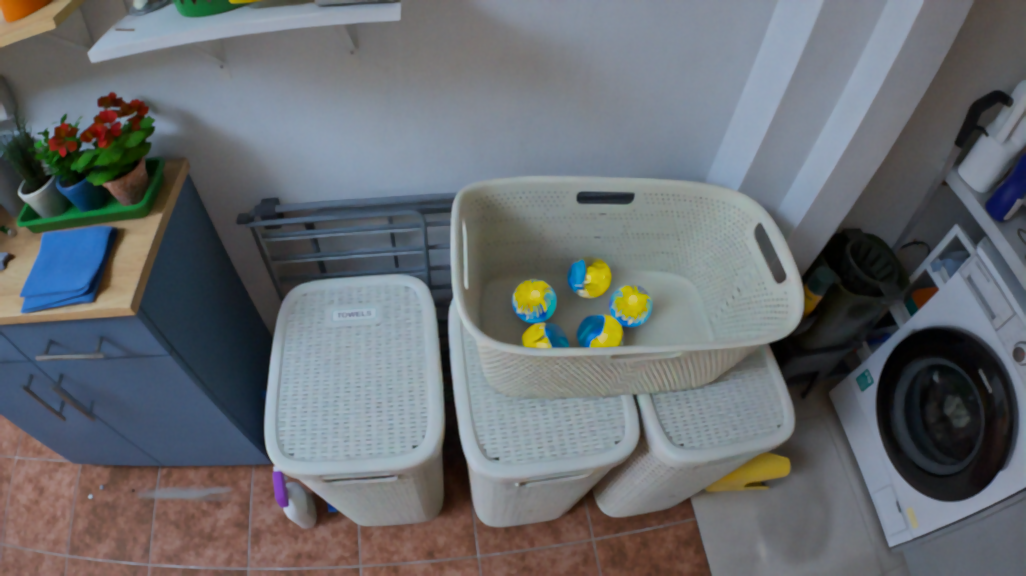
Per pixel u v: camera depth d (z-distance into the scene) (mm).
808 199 1046
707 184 996
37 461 1281
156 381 913
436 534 1343
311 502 1314
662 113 1040
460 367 995
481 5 803
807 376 1718
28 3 485
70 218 759
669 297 1131
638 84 974
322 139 969
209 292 1048
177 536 1239
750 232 954
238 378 1174
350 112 932
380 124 966
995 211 973
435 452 896
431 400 947
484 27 837
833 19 754
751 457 1026
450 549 1320
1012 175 910
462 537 1344
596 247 1095
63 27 643
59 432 1061
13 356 772
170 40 546
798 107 913
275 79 844
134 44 534
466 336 1042
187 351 918
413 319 1057
